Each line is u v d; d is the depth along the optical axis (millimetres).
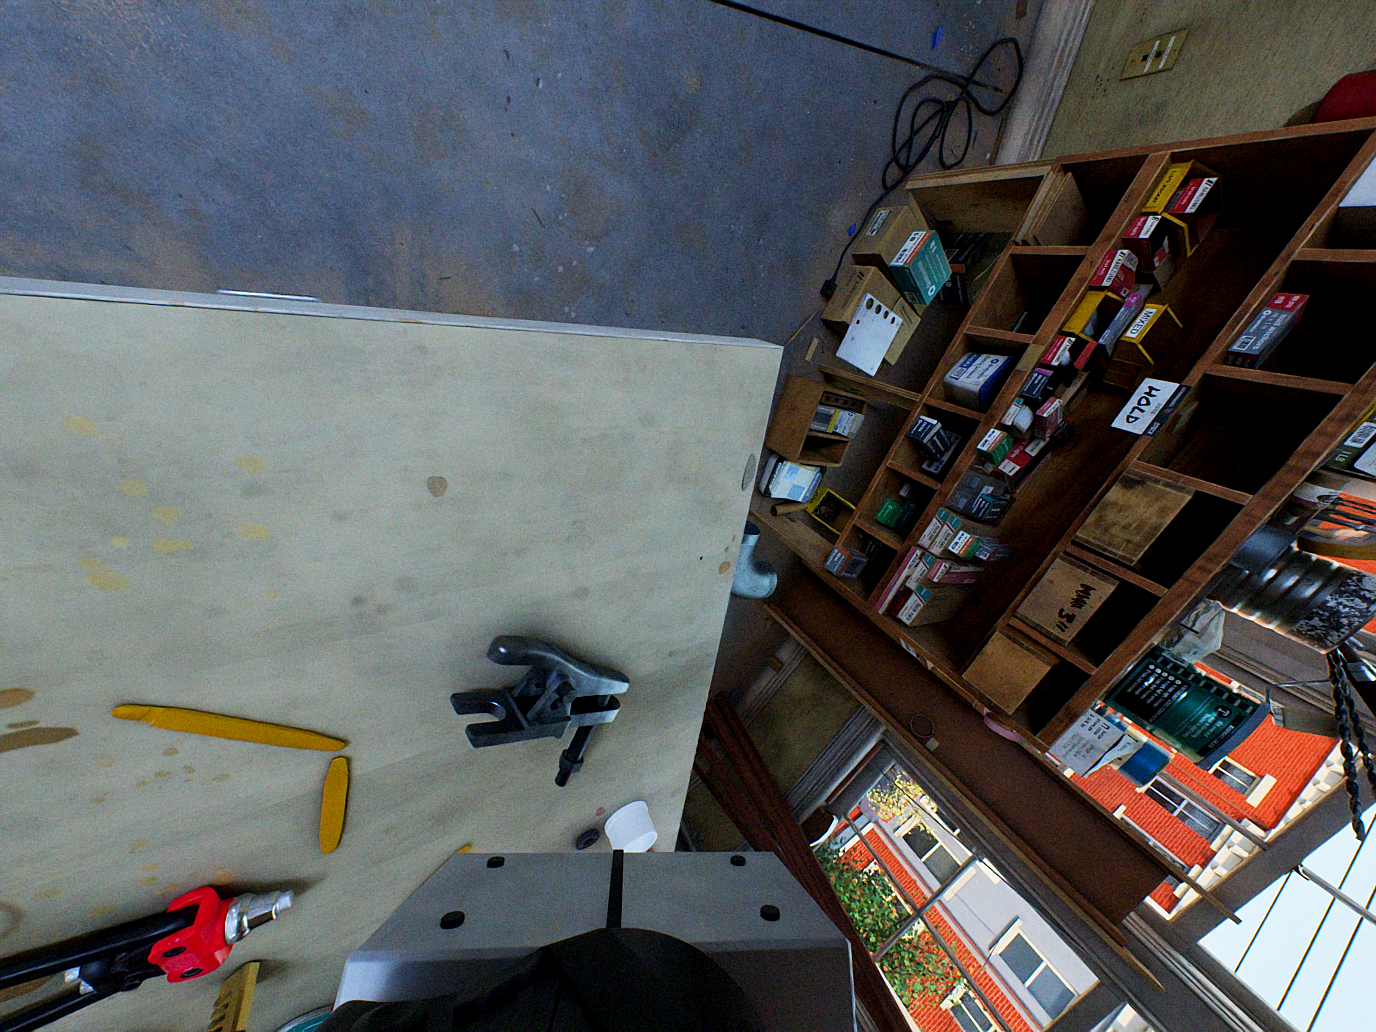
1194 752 770
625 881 148
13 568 201
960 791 1508
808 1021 111
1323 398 710
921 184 1294
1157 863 1269
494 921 120
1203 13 1046
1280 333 774
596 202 957
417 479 269
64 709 236
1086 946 1335
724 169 1055
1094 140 1262
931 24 1133
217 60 636
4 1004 302
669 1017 66
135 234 675
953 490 1121
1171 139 1138
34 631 215
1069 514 1155
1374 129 685
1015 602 983
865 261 1352
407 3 697
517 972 81
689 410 343
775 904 136
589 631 409
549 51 805
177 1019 391
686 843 2169
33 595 208
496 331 251
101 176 635
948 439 1267
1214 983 1223
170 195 674
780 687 2346
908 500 1426
